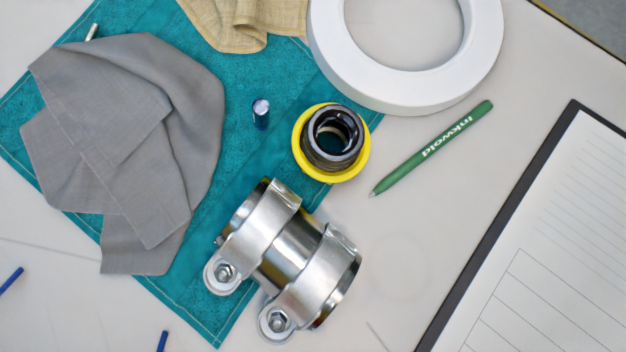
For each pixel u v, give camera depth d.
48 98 0.628
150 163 0.606
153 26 0.659
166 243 0.582
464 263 0.587
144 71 0.602
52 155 0.616
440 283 0.582
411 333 0.570
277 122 0.625
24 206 0.608
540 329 0.566
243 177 0.609
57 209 0.593
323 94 0.634
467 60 0.607
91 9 0.666
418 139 0.623
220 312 0.573
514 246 0.587
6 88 0.645
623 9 1.434
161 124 0.606
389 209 0.602
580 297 0.574
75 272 0.589
